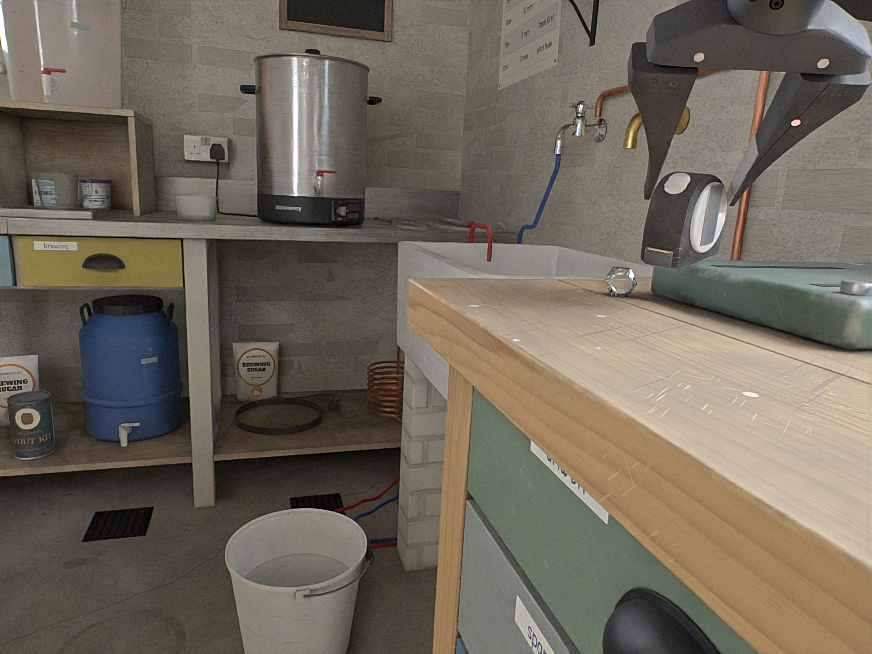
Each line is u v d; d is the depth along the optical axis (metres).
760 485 0.196
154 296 2.001
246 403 2.272
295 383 2.445
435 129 2.369
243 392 2.286
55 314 2.145
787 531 0.177
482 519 0.534
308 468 2.154
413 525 1.577
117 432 1.872
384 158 2.340
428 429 1.526
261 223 1.789
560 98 1.642
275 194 1.762
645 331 0.415
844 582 0.160
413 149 2.363
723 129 1.078
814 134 0.904
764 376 0.321
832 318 0.391
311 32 2.157
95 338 1.812
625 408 0.261
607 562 0.339
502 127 2.024
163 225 1.628
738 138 1.045
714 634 0.261
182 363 2.304
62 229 1.564
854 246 0.847
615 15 1.390
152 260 1.668
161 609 1.420
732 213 1.061
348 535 1.374
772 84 0.975
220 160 2.142
